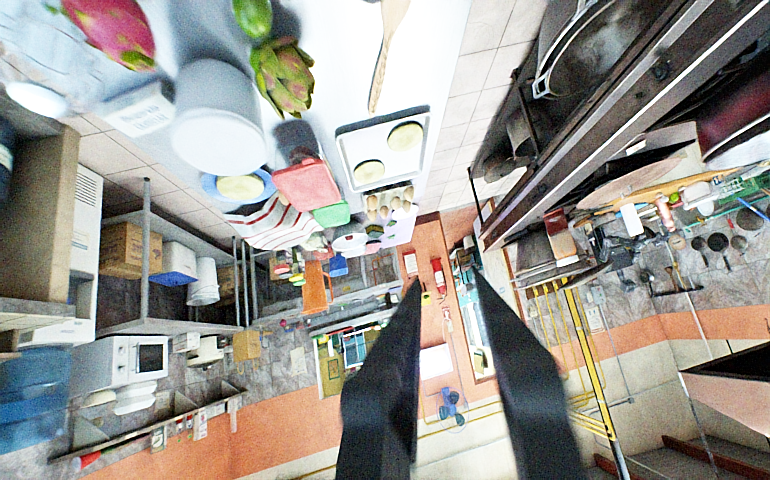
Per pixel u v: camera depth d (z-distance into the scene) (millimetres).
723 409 1562
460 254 6264
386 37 512
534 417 88
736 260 3013
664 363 3822
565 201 2218
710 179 2448
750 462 2974
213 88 445
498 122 2400
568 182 1700
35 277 1359
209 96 439
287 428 3534
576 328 2975
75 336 1603
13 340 1296
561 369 89
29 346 1447
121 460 2109
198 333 2501
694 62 961
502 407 124
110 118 487
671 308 3769
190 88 440
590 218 2296
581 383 3739
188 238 2475
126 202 2251
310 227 993
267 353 3725
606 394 3716
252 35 397
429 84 652
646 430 3631
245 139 491
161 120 516
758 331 2932
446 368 3728
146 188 2043
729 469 2911
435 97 695
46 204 1442
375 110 657
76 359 1768
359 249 1542
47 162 1494
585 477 78
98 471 1940
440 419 3600
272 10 436
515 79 2071
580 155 1557
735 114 1054
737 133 1048
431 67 611
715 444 3410
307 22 465
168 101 487
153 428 2127
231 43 463
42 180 1470
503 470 3489
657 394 3731
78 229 1713
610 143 1354
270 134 661
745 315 3017
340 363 8575
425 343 3803
